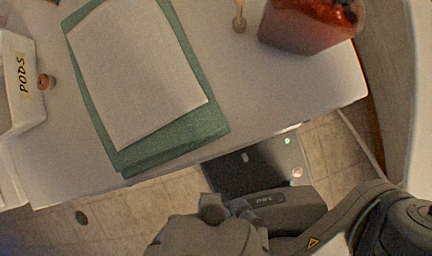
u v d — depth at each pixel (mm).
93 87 341
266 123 341
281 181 1016
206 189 1326
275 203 337
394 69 782
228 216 267
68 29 334
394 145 960
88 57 336
